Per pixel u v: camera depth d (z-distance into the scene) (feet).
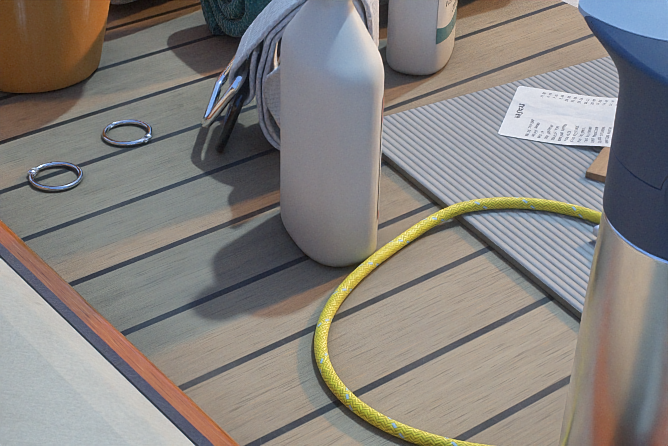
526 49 3.132
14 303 1.611
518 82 2.956
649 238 1.429
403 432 1.990
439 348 2.188
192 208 2.526
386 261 2.393
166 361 2.145
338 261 2.352
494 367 2.150
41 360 1.514
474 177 2.613
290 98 2.287
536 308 2.285
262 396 2.079
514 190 2.575
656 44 1.360
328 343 2.193
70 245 2.415
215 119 2.645
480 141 2.732
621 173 1.440
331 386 2.078
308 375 2.123
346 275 2.354
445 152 2.692
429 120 2.802
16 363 1.509
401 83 2.974
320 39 2.187
